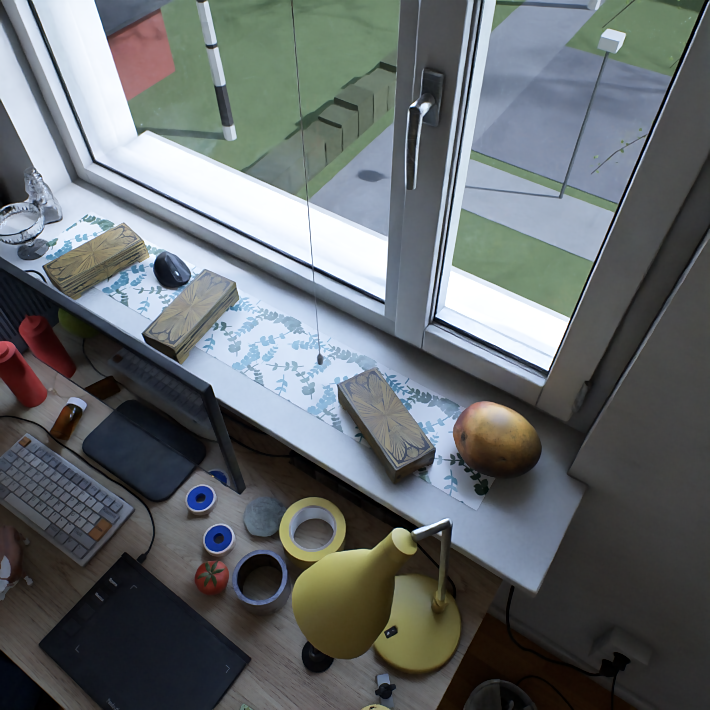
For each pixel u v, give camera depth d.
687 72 0.610
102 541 1.119
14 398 1.321
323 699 0.978
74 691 0.987
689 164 0.670
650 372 0.812
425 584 1.064
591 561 1.240
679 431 0.855
